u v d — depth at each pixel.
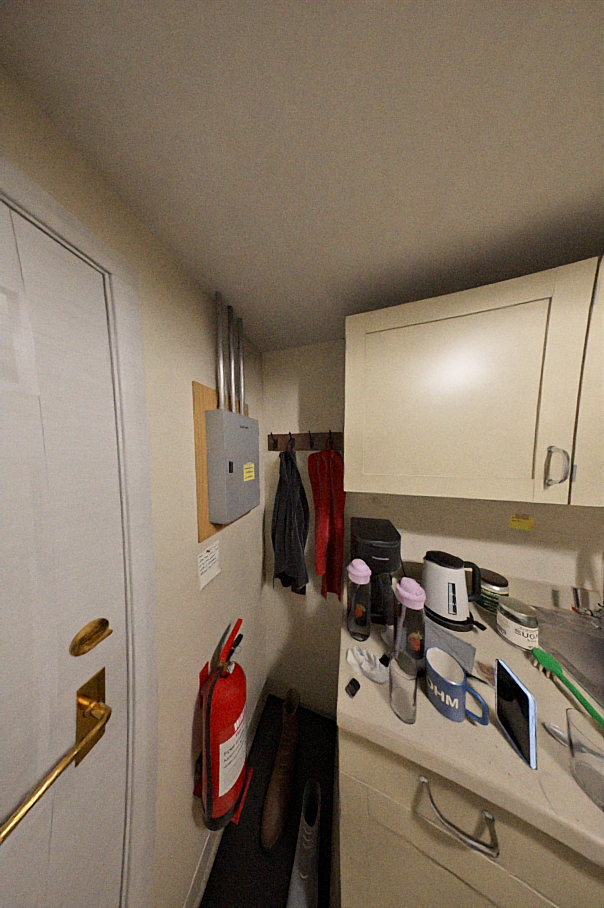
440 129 0.369
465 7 0.289
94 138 0.383
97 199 0.418
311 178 0.419
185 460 0.620
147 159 0.401
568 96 0.355
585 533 0.774
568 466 0.505
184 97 0.338
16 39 0.315
